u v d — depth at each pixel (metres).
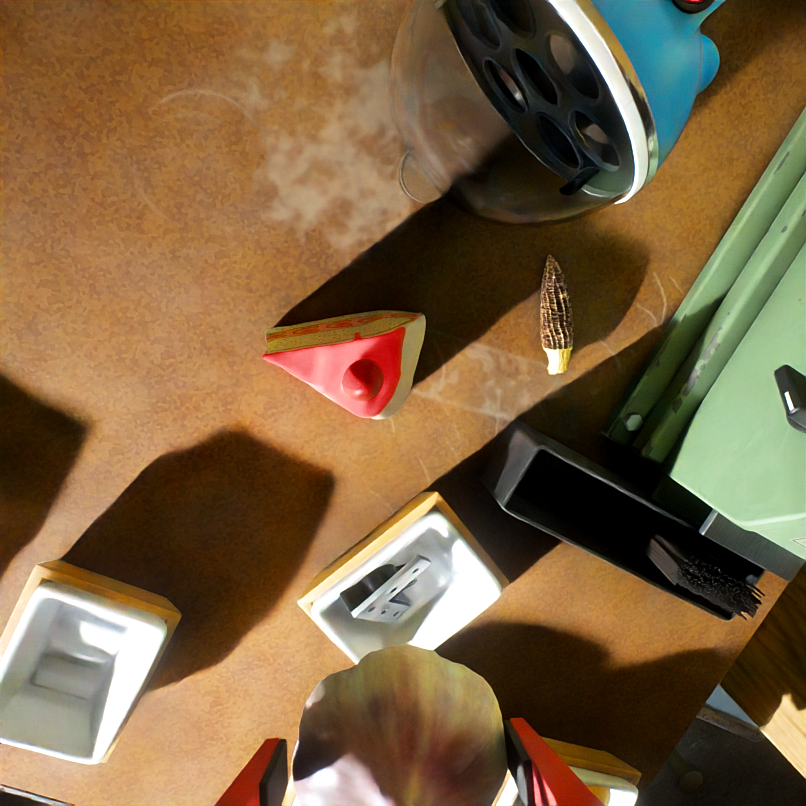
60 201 0.451
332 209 0.486
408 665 0.196
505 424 0.553
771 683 0.792
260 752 0.191
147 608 0.492
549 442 0.529
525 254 0.522
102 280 0.468
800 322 0.494
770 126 0.535
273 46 0.453
